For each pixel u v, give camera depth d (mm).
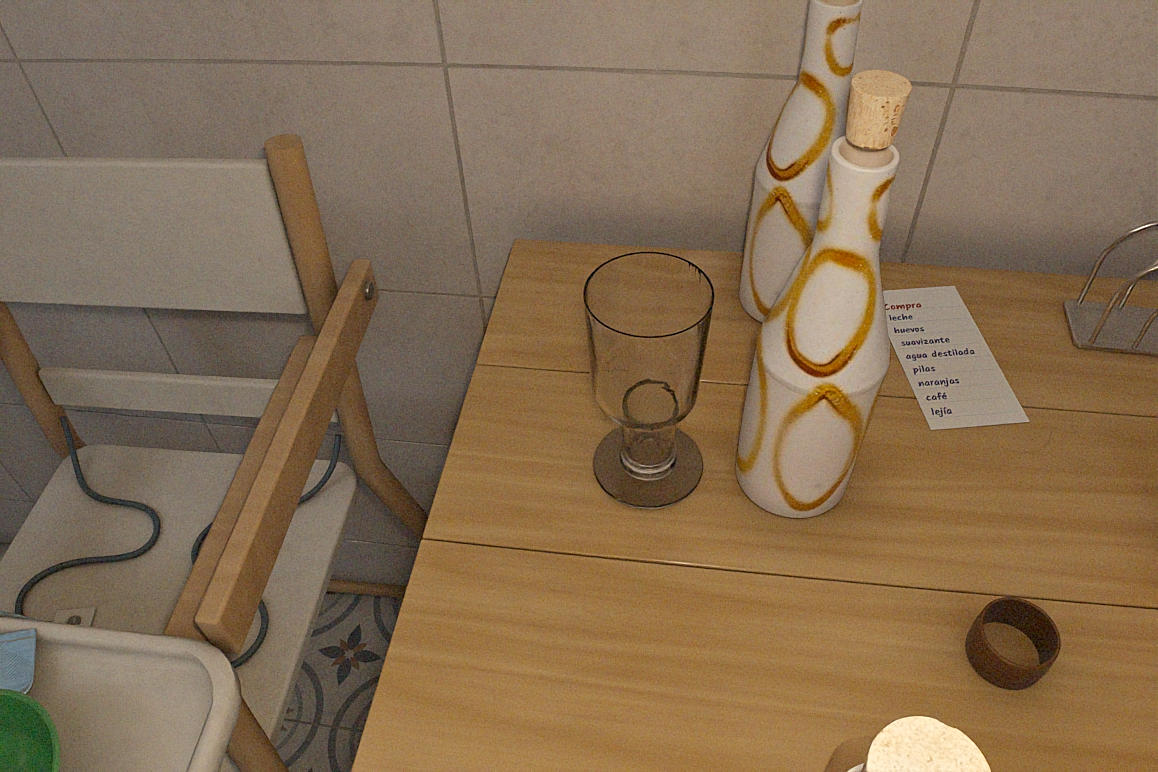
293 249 670
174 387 796
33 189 663
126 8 690
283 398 663
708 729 466
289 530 793
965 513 556
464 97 710
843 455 514
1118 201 691
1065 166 676
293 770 1183
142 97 753
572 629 511
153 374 797
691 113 692
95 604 745
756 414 518
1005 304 692
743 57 652
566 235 801
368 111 733
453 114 725
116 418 1127
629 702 478
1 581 763
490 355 673
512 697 483
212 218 663
